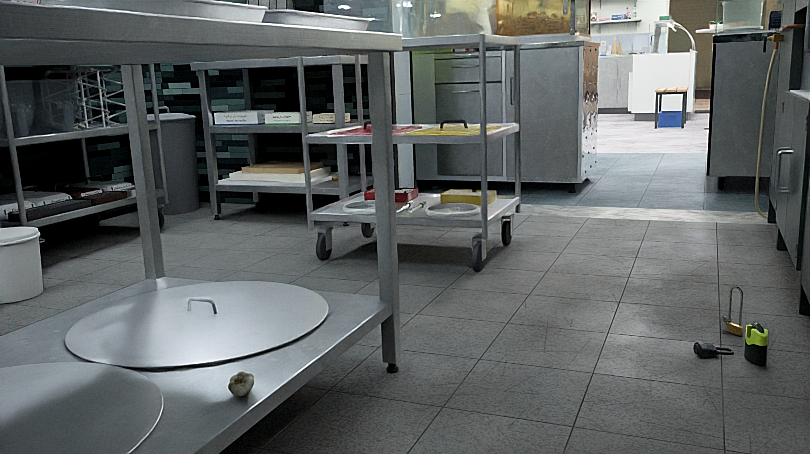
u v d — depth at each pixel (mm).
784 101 2828
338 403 1738
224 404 1302
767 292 2436
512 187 4759
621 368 1875
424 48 2949
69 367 1476
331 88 4143
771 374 1808
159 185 4215
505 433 1565
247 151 4450
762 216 3488
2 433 1190
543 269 2812
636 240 3213
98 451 1134
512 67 4405
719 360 1902
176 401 1323
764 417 1595
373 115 1759
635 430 1557
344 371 1923
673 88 8653
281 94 4276
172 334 1622
